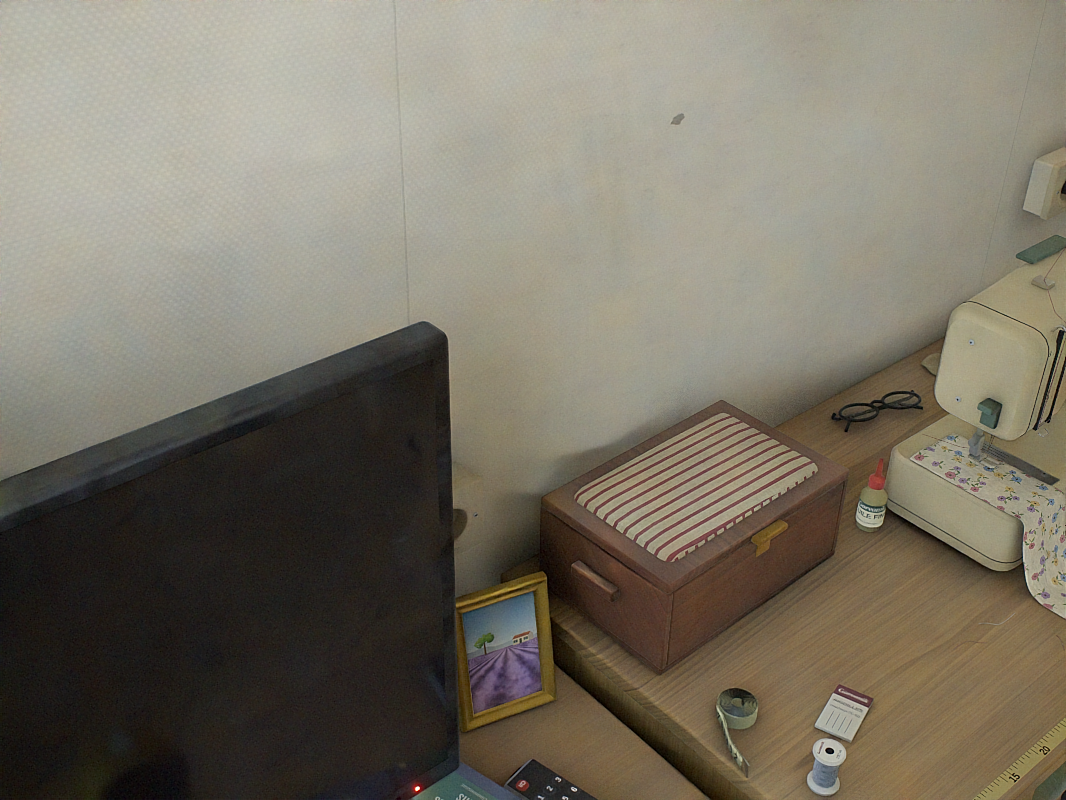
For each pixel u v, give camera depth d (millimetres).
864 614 1316
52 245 887
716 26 1234
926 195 1633
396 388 836
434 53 1029
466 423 1249
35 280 890
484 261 1168
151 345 975
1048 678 1243
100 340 945
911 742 1173
